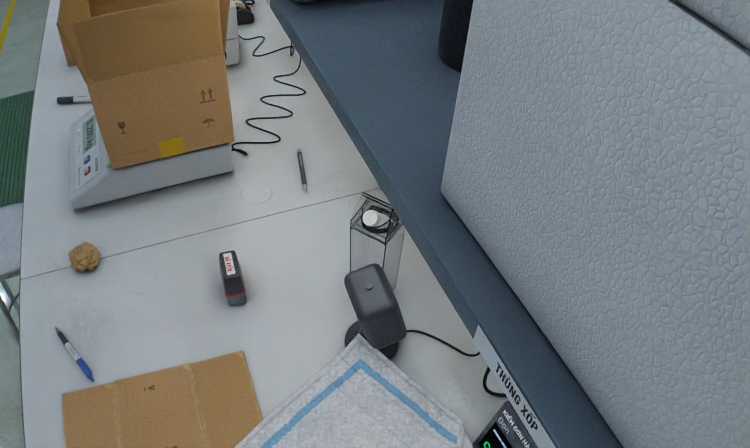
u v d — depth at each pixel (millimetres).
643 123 202
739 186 168
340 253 1061
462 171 343
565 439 264
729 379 187
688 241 195
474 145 323
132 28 843
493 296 326
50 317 899
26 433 744
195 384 839
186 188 1153
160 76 933
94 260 972
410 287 1017
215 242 1056
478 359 920
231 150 1203
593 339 263
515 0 252
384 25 554
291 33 545
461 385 883
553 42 236
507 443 711
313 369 885
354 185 1195
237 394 835
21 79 2909
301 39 523
